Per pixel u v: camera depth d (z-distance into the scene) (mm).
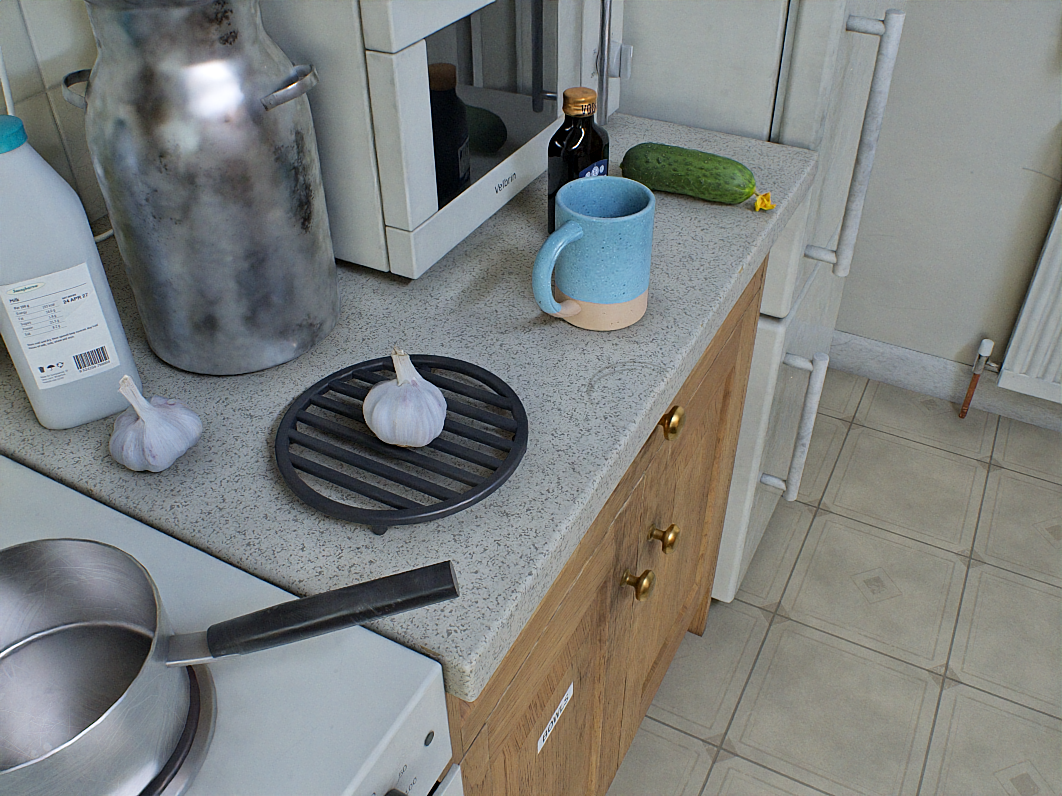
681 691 1556
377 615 458
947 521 1852
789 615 1676
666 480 1052
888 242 2025
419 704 514
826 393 2177
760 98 1110
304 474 656
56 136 895
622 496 876
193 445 670
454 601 567
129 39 598
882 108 1086
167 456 641
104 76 623
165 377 746
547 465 661
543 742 882
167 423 640
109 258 897
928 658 1598
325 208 745
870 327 2161
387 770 500
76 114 908
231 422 701
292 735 492
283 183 673
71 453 675
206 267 676
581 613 866
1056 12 1629
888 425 2085
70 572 510
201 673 517
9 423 703
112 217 681
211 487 646
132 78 612
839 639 1633
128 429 634
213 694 508
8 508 626
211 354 724
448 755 579
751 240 910
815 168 1073
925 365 2130
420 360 732
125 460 637
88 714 488
